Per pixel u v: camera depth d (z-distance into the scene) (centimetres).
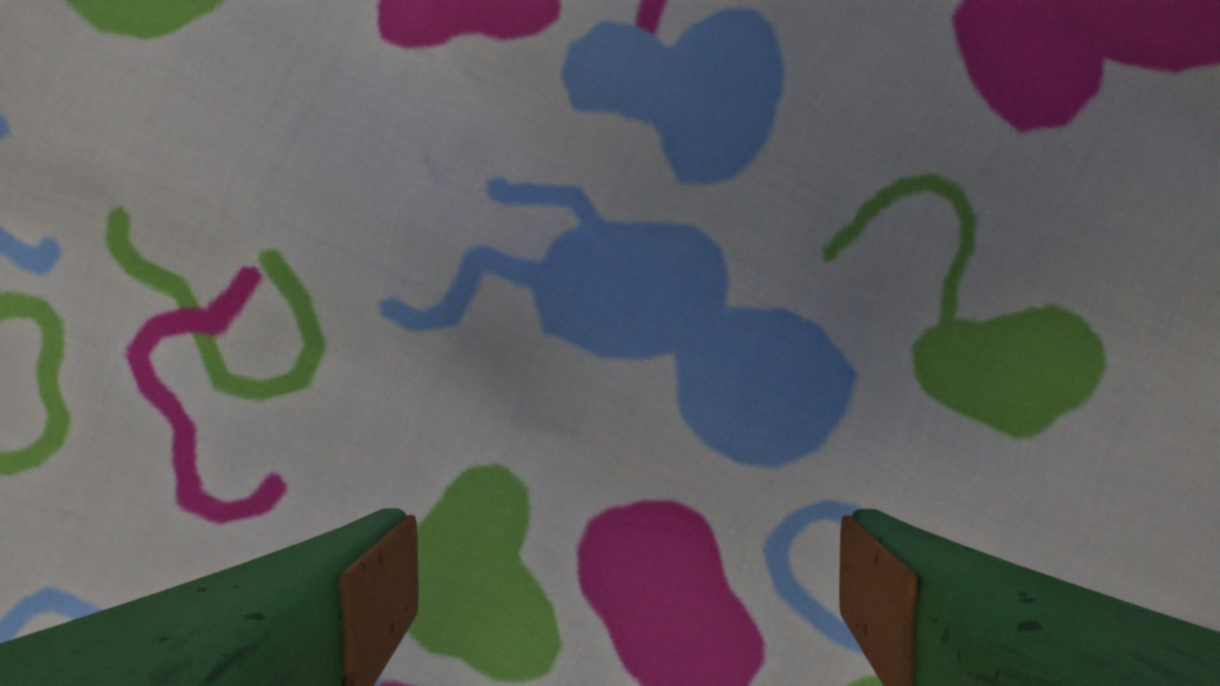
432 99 15.0
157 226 14.9
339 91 15.0
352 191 14.6
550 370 14.6
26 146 15.0
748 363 14.6
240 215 14.7
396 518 9.7
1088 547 15.0
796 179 15.0
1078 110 14.6
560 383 14.7
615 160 15.0
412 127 14.9
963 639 6.6
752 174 15.0
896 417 14.7
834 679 15.5
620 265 14.7
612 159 15.0
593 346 14.5
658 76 14.9
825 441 14.6
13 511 15.5
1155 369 15.1
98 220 15.0
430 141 14.9
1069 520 14.9
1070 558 14.9
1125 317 14.9
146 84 14.8
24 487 15.4
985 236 14.9
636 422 14.7
